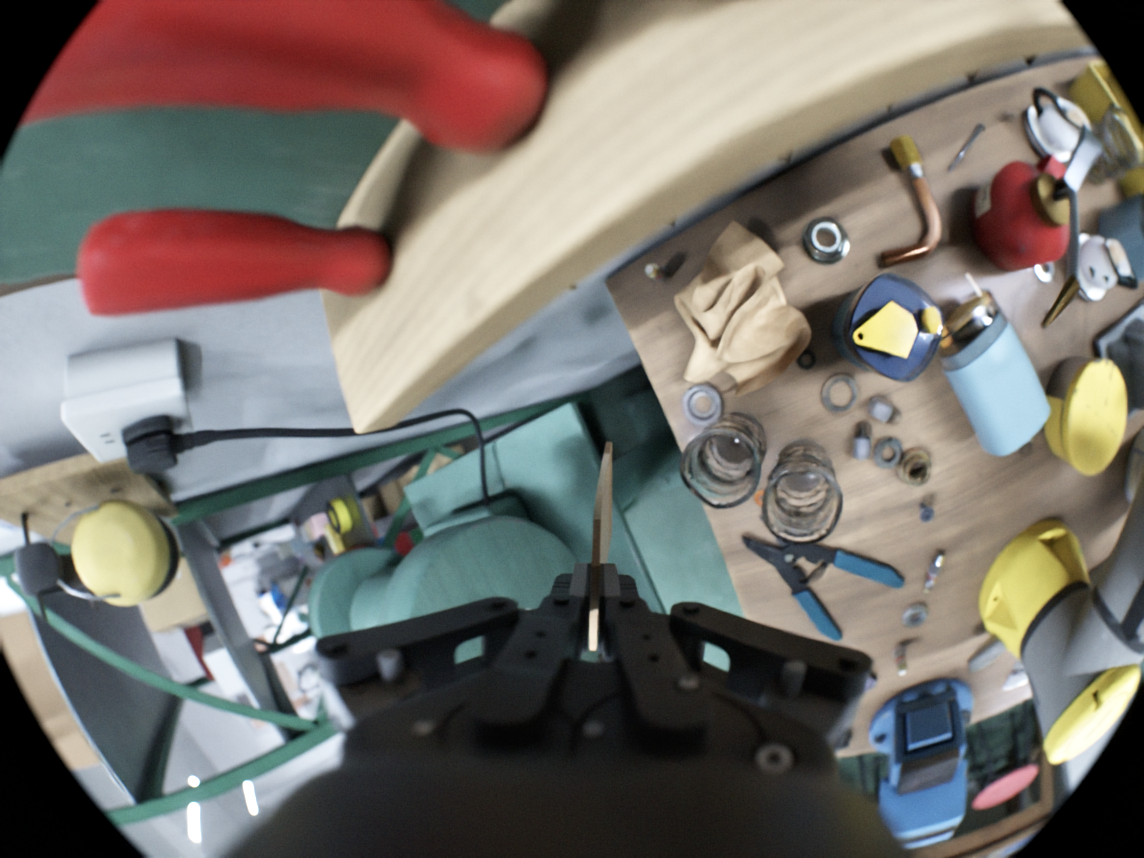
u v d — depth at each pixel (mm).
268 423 305
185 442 139
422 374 89
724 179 54
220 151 52
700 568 1221
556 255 61
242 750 2558
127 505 125
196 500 360
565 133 55
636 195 52
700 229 298
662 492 1259
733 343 260
